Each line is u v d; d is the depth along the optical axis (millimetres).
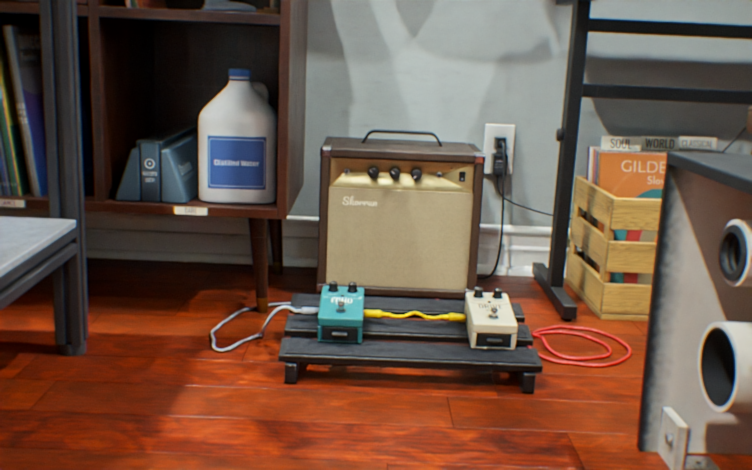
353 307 1357
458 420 1208
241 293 1759
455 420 1207
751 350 909
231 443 1109
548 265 1809
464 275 1753
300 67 1719
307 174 1972
